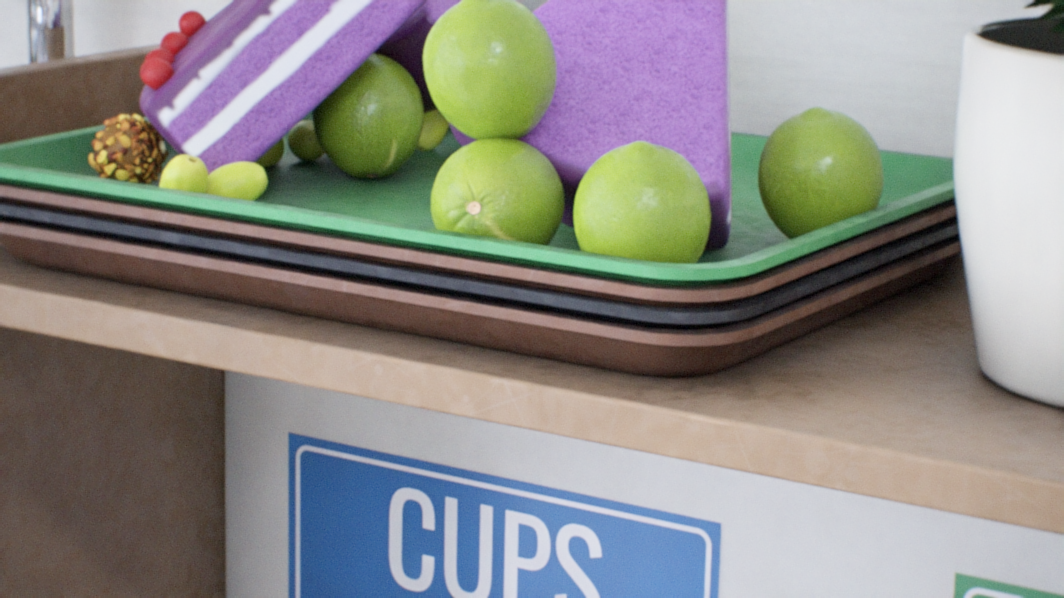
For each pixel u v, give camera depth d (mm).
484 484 1304
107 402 1307
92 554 1314
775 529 1218
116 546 1329
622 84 1000
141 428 1333
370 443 1340
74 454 1291
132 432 1327
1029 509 831
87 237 1049
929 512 1173
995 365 928
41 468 1272
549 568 1292
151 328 1020
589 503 1272
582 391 918
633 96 998
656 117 993
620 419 909
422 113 1152
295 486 1372
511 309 943
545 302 934
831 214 1008
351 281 982
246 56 1086
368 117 1131
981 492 839
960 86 929
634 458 1254
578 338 939
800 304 961
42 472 1273
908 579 1185
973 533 1163
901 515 1181
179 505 1368
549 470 1282
